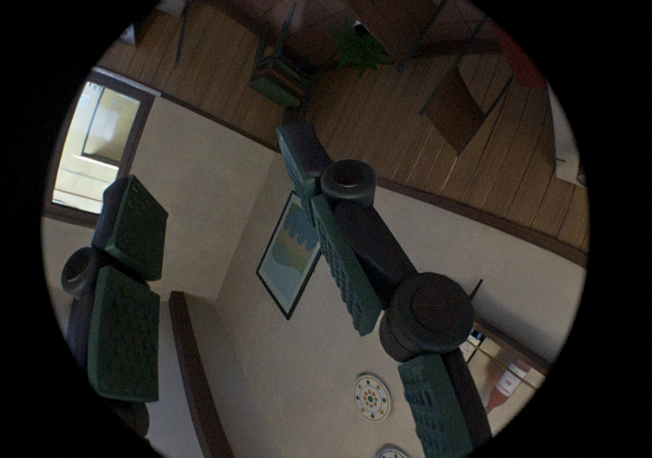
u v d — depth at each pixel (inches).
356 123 70.15
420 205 49.76
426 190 49.49
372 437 44.50
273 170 101.84
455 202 43.79
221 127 88.20
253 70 78.74
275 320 77.15
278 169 98.78
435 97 29.72
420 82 56.17
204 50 74.51
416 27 21.12
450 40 51.15
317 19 65.73
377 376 47.64
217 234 103.94
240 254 106.78
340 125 75.46
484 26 40.90
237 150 94.95
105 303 2.10
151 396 2.23
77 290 2.17
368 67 61.02
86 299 2.08
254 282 92.28
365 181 2.53
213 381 75.69
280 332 73.91
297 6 62.79
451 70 28.03
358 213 2.40
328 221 2.33
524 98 37.74
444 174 47.27
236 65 82.14
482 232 39.81
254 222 103.80
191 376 67.33
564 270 29.47
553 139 33.33
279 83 74.02
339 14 59.83
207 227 100.24
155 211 3.57
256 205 106.14
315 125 86.02
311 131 3.26
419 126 53.98
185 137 82.64
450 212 44.81
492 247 38.11
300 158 2.91
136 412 2.07
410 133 55.46
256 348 81.51
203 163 89.68
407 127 56.44
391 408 43.62
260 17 75.41
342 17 60.62
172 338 84.42
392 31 20.78
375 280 2.19
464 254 41.29
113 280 2.32
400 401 42.79
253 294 90.83
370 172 2.60
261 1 65.70
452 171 46.14
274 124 99.14
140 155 76.62
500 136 40.38
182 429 55.66
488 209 39.86
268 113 95.94
